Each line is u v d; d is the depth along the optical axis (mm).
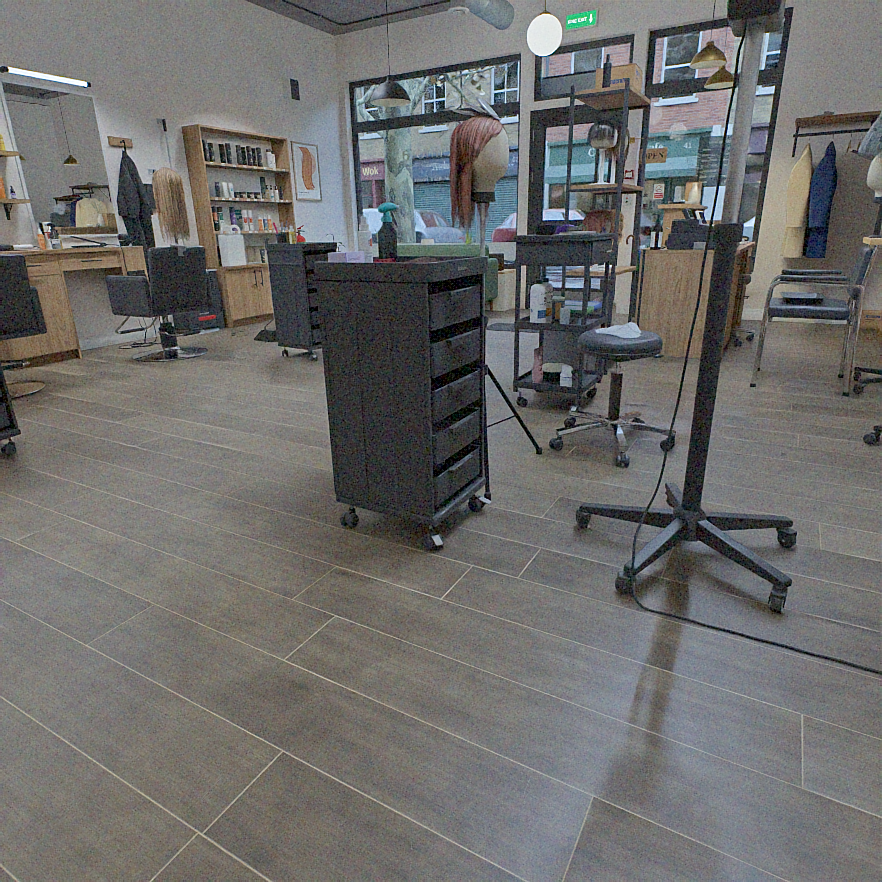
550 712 1220
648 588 1626
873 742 1133
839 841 954
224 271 6015
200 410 3353
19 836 993
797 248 5150
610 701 1245
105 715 1239
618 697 1255
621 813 1008
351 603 1591
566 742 1149
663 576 1679
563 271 3857
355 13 6558
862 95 5063
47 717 1237
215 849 964
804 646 1391
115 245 5331
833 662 1339
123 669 1368
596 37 5914
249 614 1555
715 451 2582
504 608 1555
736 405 3217
